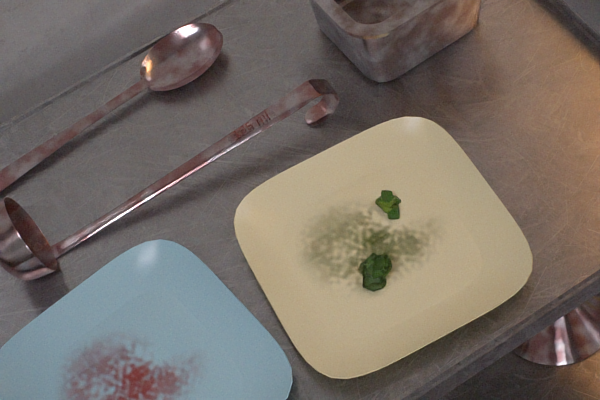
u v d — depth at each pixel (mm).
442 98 1114
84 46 1287
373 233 1038
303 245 1042
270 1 1216
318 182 1070
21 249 1010
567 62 1115
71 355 1016
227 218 1075
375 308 997
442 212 1040
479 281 994
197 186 1100
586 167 1048
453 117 1100
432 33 1108
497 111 1096
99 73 1193
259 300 1023
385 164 1076
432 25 1098
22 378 1005
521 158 1063
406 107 1114
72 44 1276
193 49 1186
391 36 1070
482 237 1016
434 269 1009
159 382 988
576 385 1295
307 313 998
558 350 1305
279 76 1159
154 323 1021
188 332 1011
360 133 1082
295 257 1037
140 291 1040
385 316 991
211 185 1098
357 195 1063
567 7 1153
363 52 1091
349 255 1030
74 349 1019
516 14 1157
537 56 1125
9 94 1276
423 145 1074
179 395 979
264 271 1021
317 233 1047
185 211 1086
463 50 1142
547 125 1079
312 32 1184
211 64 1157
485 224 1019
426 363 967
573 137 1067
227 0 1221
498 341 968
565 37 1132
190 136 1134
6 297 1063
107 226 1081
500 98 1104
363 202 1058
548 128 1077
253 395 965
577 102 1088
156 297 1035
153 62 1183
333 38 1153
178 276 1036
